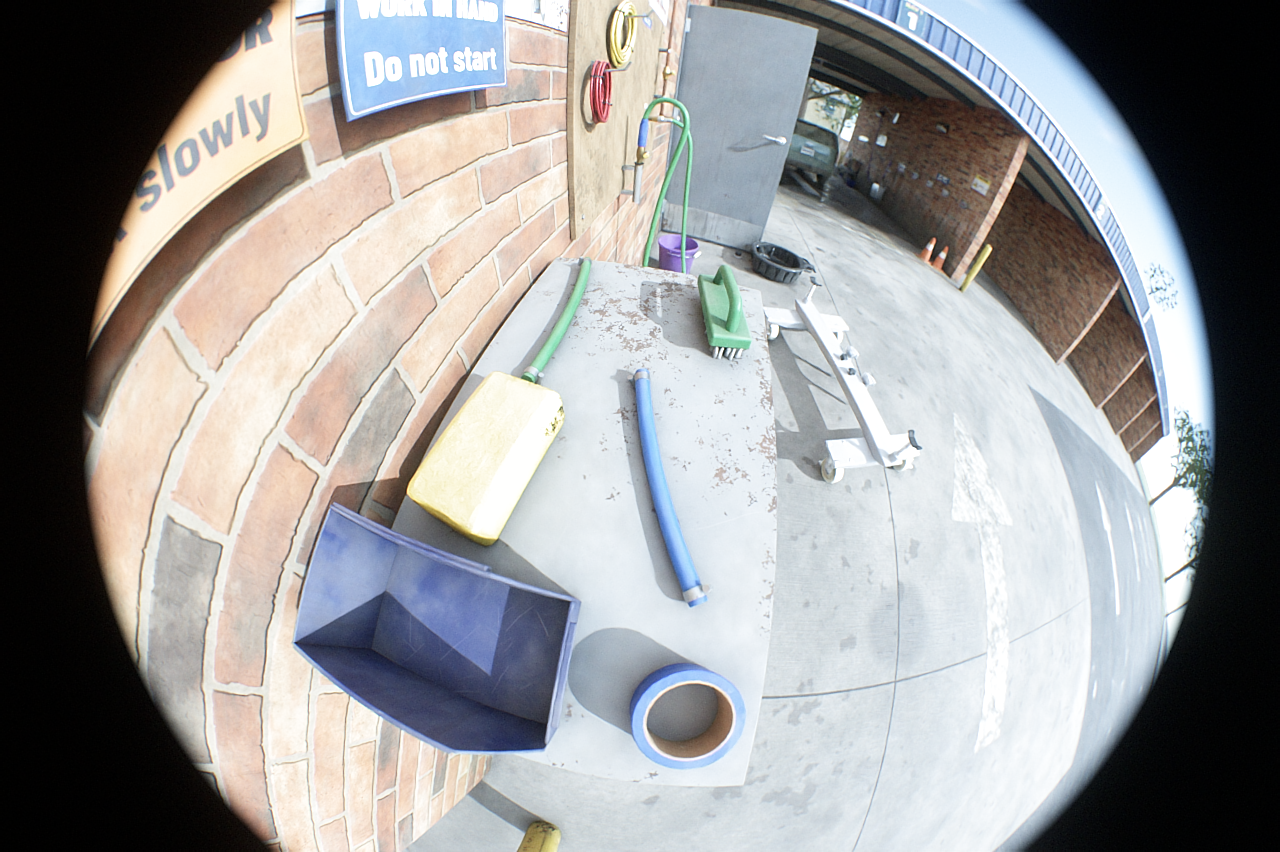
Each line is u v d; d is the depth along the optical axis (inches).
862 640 35.81
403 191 8.56
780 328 73.21
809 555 43.64
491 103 10.36
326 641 6.02
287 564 6.04
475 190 13.08
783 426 56.67
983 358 88.94
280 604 5.25
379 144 6.06
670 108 58.15
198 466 2.60
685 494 14.44
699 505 14.19
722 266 18.85
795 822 18.66
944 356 81.11
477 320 17.81
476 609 10.55
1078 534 43.12
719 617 11.51
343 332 8.29
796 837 16.61
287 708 3.48
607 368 18.20
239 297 3.40
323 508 8.23
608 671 10.02
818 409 59.90
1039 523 46.76
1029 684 21.22
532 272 23.32
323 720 5.08
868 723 27.67
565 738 8.22
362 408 10.16
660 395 17.44
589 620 11.09
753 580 12.43
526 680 9.29
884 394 65.10
